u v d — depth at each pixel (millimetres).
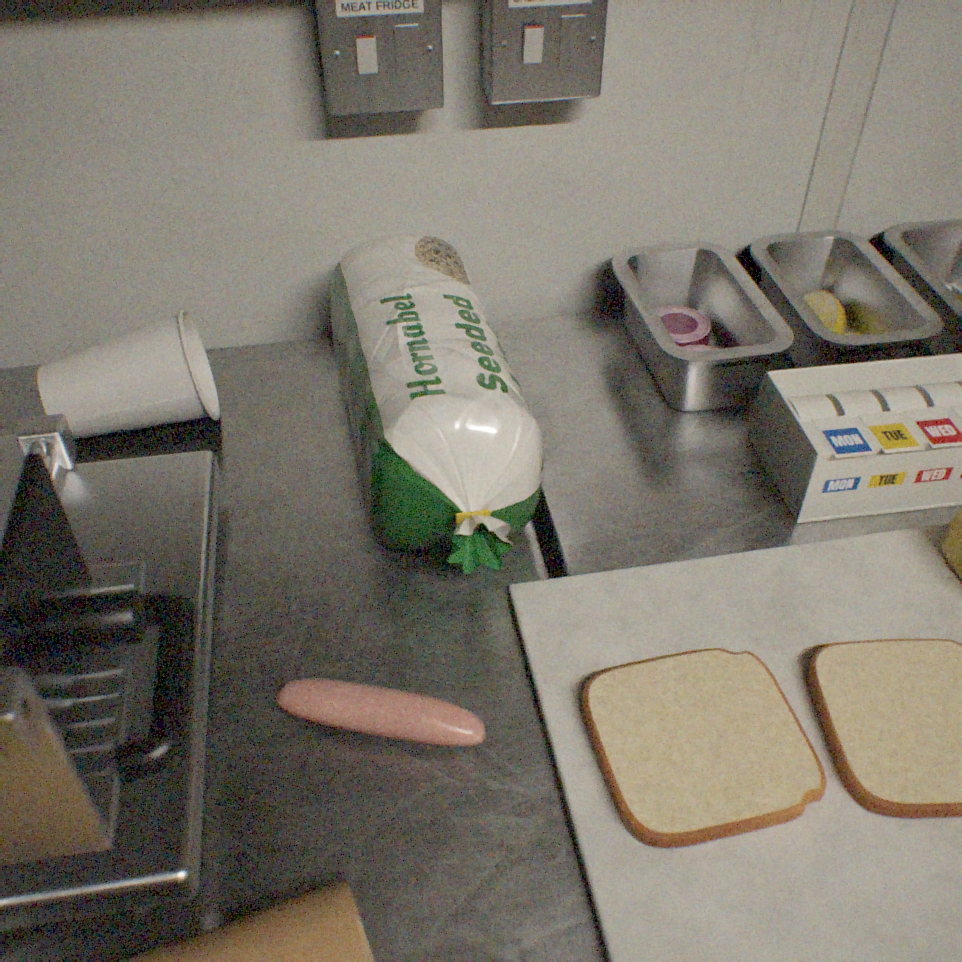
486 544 607
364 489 713
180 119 728
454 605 630
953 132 843
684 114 791
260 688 582
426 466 591
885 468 659
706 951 456
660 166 818
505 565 656
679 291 870
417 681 586
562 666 579
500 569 653
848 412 689
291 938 426
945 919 467
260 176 767
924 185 874
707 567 638
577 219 839
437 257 736
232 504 701
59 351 842
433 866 500
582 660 582
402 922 479
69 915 460
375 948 470
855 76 793
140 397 717
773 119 807
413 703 544
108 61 693
